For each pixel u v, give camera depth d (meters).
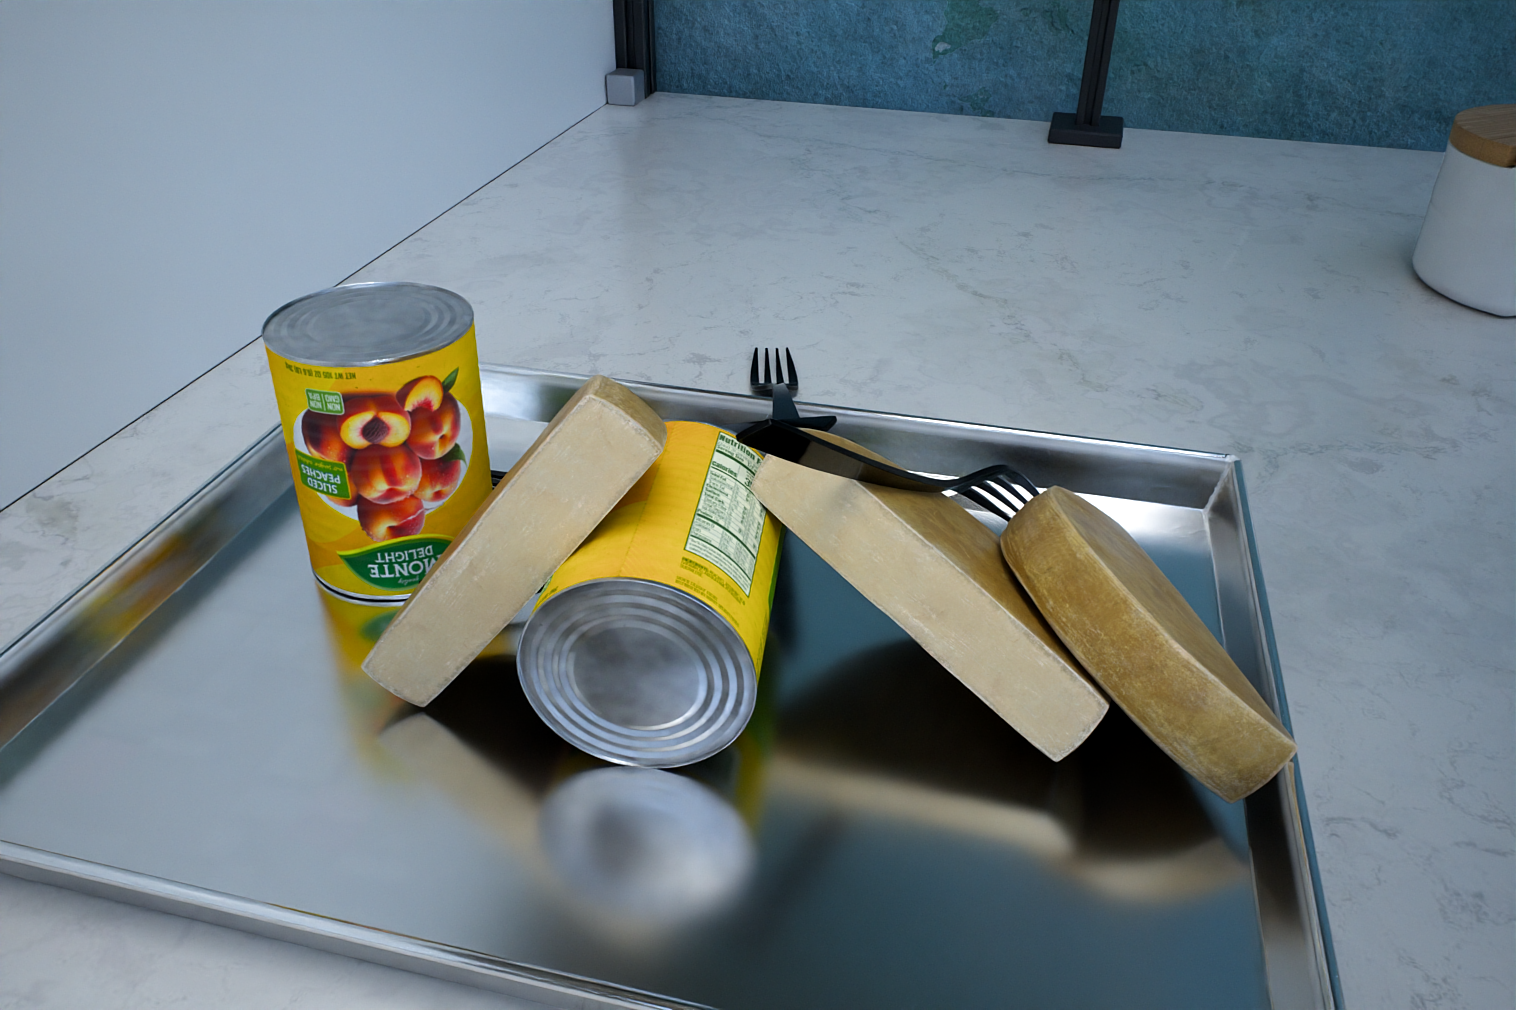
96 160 0.539
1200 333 0.683
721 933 0.336
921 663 0.435
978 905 0.345
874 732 0.405
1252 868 0.357
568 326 0.686
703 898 0.346
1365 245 0.805
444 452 0.444
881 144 1.000
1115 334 0.681
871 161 0.959
